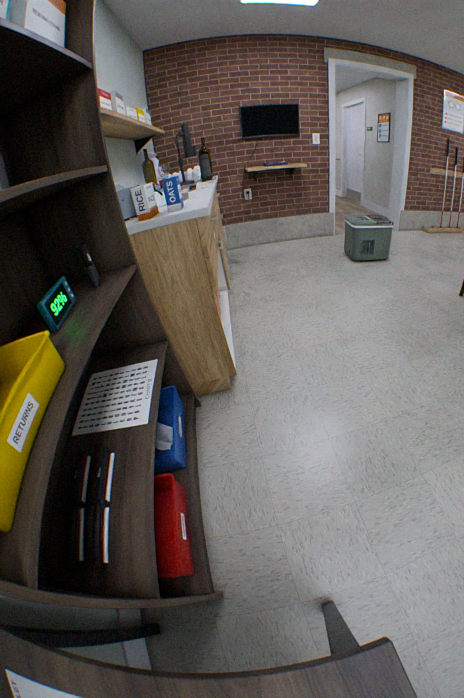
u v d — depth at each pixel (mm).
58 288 475
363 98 3298
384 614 543
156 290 872
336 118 4423
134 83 1199
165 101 1636
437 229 3334
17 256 452
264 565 700
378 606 569
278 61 1661
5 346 295
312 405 1239
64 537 361
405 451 1027
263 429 1141
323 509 862
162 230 747
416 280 2190
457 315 1777
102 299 552
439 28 1028
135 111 1024
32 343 317
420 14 886
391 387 1303
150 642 408
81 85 314
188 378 1189
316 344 1574
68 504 405
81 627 248
